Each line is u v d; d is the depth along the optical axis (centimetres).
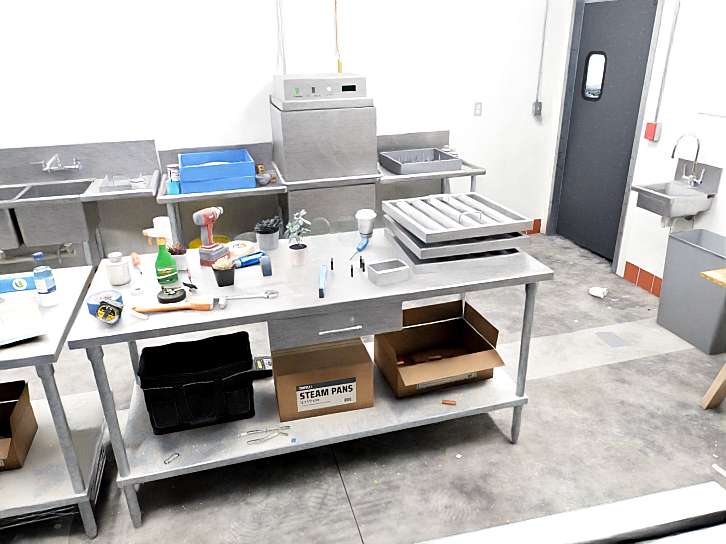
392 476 244.4
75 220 360.5
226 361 254.5
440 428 273.7
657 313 365.3
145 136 409.8
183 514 227.2
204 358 251.2
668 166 380.0
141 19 380.8
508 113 482.8
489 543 105.6
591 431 269.3
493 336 260.1
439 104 462.5
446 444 262.9
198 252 234.2
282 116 363.9
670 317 354.5
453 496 233.1
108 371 327.5
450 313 285.4
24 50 369.2
